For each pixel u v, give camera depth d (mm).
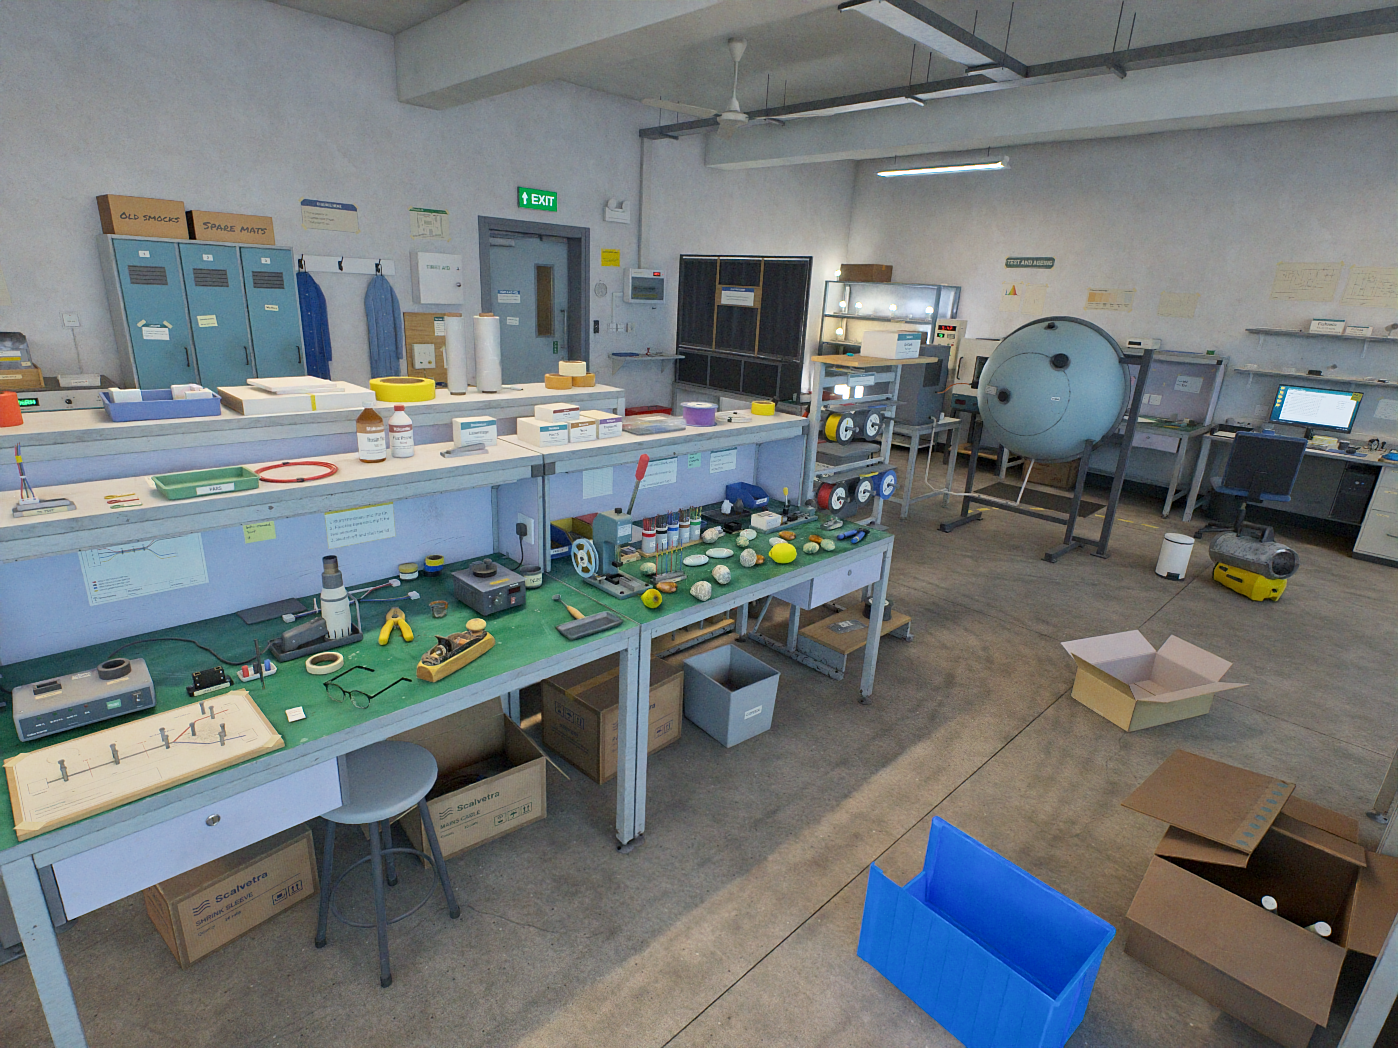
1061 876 2305
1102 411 4964
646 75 5578
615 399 2865
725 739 2848
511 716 2805
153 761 1393
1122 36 4243
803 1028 1786
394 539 2294
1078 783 2758
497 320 2552
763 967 1940
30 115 3869
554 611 2139
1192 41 3604
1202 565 5212
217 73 4357
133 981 1811
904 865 2315
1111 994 1918
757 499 3309
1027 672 3566
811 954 1986
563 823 2413
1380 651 4004
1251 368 6202
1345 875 2036
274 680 1708
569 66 3992
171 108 4254
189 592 1938
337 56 4755
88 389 3883
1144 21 4004
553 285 6486
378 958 1906
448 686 1722
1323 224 5836
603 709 2527
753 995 1862
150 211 3997
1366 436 5864
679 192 6951
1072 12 3935
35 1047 1649
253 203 4647
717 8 3042
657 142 6634
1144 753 2967
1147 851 2431
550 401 2659
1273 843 2146
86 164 4067
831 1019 1812
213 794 1392
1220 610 4439
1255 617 4364
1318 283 5920
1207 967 1895
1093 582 4778
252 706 1583
